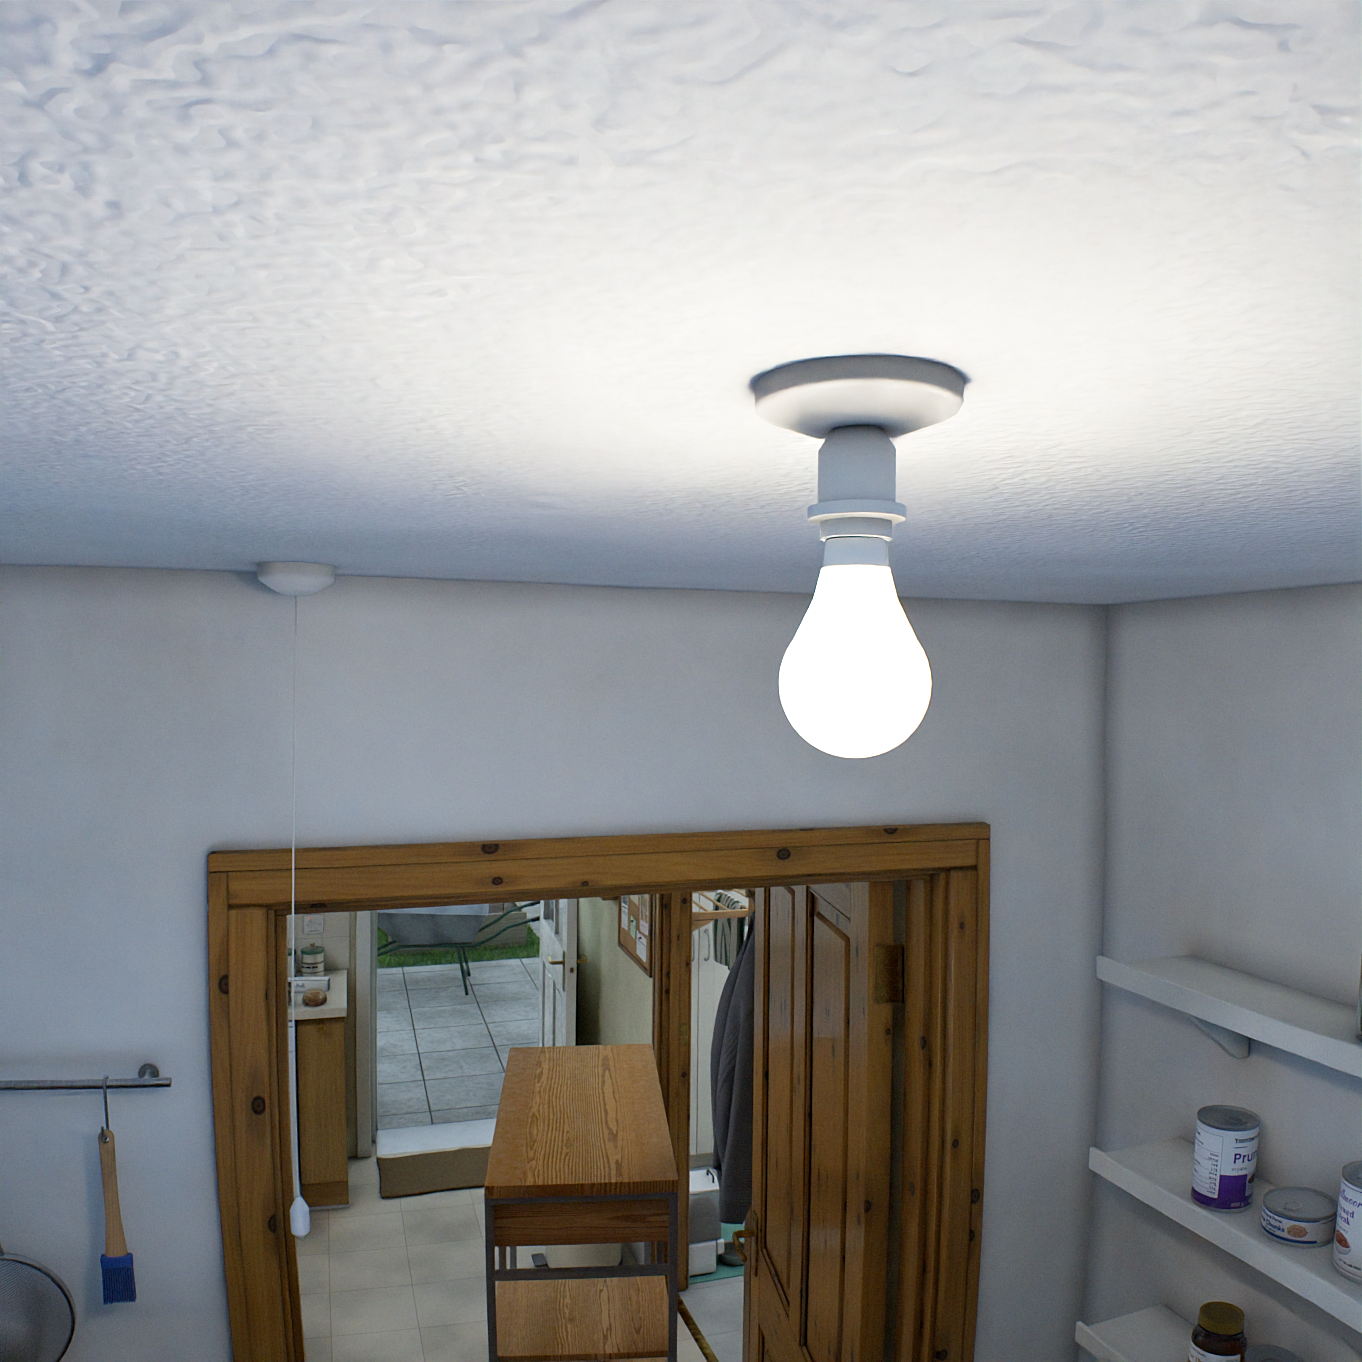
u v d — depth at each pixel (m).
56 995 1.160
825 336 0.368
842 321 0.352
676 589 1.398
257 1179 1.215
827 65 0.202
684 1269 3.887
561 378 0.423
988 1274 1.554
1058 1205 1.594
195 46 0.189
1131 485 0.637
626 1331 2.860
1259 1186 1.270
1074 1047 1.600
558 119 0.225
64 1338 1.114
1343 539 0.844
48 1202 1.150
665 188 0.258
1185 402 0.446
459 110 0.220
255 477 0.640
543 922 5.349
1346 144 0.218
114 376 0.416
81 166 0.235
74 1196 1.159
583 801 1.358
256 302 0.336
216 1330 1.208
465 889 1.295
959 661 1.536
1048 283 0.315
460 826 1.308
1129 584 1.270
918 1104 1.552
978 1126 1.524
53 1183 1.152
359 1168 4.838
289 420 0.496
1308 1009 1.177
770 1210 2.312
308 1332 3.486
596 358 0.396
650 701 1.387
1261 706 1.335
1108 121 0.219
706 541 0.912
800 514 0.760
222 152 0.234
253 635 1.233
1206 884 1.419
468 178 0.252
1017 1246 1.570
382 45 0.194
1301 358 0.377
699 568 1.134
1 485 0.651
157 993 1.197
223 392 0.445
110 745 1.183
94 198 0.253
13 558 1.077
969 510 0.736
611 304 0.339
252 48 0.192
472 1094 5.773
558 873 1.331
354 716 1.269
